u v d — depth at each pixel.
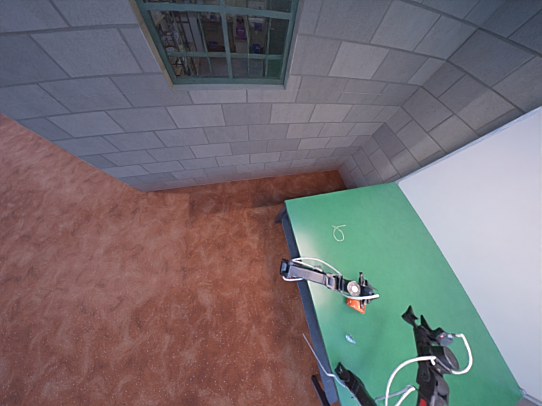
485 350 0.776
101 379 0.995
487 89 0.759
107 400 0.946
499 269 0.771
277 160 1.749
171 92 0.812
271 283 1.488
